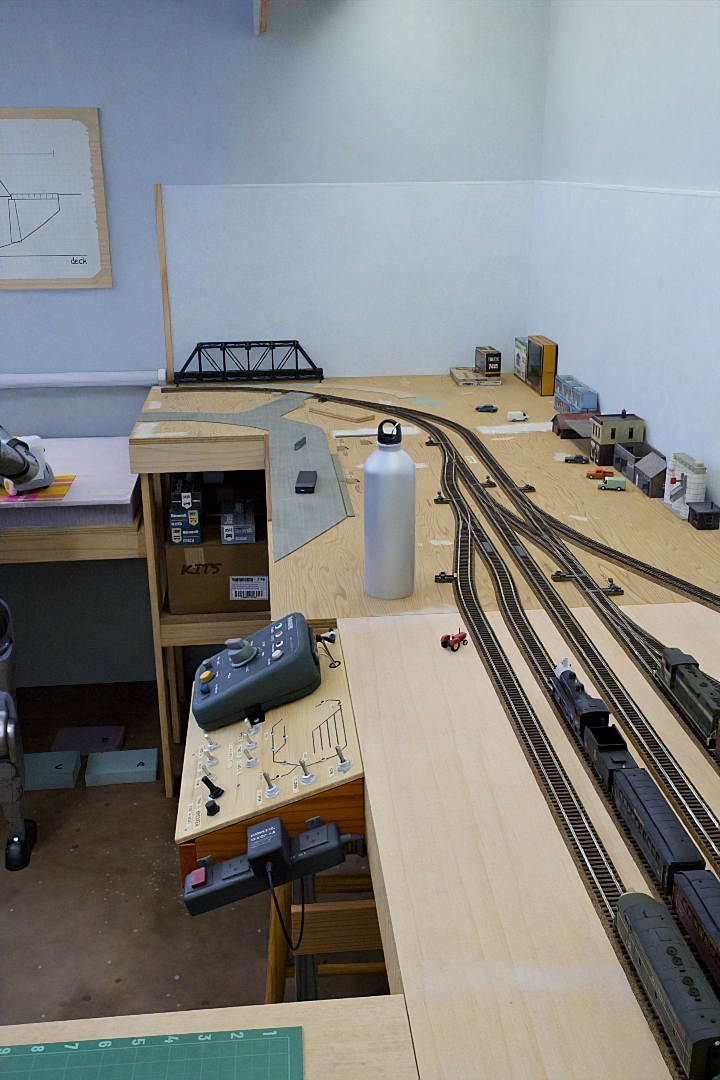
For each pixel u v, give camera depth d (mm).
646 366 2328
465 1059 809
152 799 2994
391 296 3280
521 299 3319
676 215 2133
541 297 3168
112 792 3030
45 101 3017
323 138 3114
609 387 2580
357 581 1723
